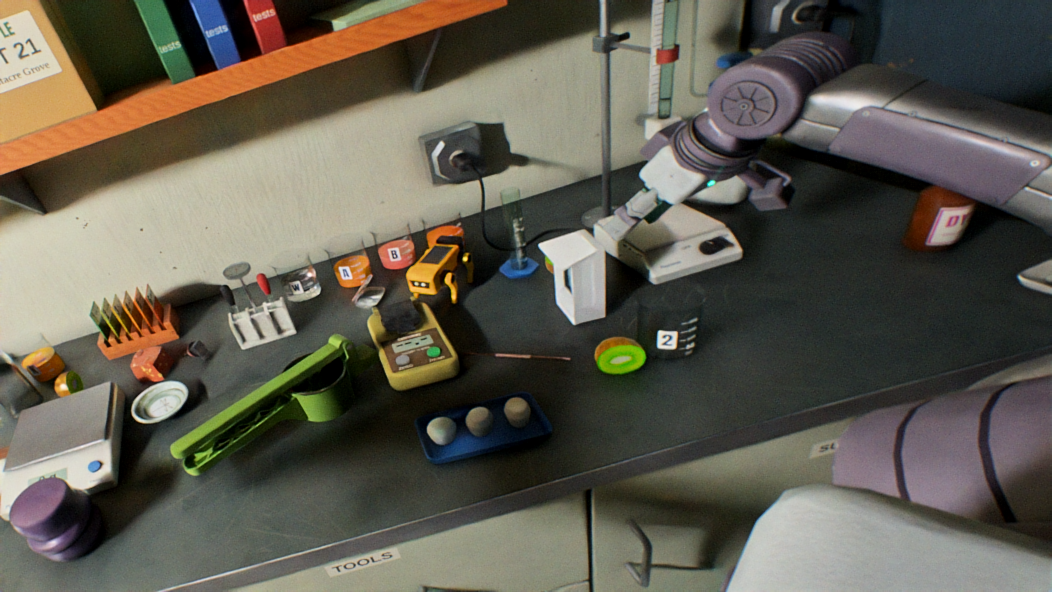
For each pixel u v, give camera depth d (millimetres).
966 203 706
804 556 106
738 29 1035
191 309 1207
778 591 103
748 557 115
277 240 1171
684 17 1010
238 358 1014
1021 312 650
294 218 1147
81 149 1015
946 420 177
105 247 1132
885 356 651
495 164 1131
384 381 858
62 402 974
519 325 872
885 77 410
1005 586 94
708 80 1084
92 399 955
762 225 898
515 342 845
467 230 1146
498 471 675
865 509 109
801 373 663
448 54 997
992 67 861
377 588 754
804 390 644
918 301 699
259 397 777
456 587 779
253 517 723
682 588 870
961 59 891
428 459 719
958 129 382
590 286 796
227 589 688
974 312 666
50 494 730
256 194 1107
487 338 870
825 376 651
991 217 777
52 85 804
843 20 1028
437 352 811
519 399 707
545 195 1170
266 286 975
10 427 1043
